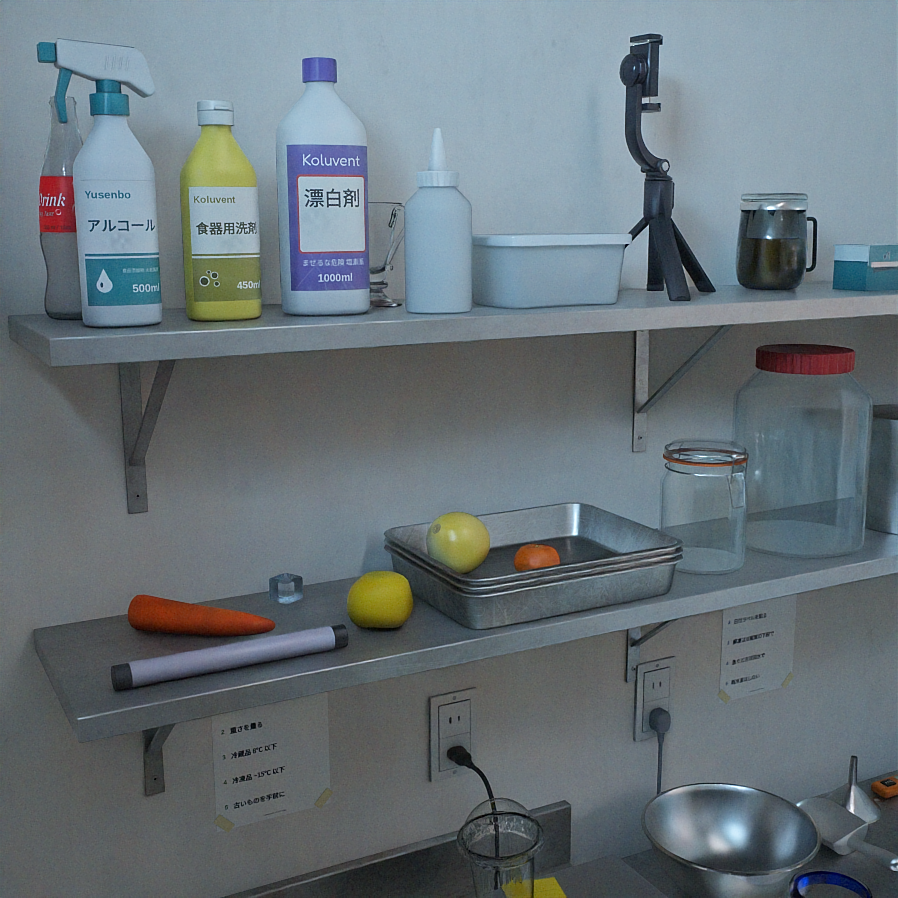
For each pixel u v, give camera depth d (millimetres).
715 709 1757
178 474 1297
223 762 1384
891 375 1811
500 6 1384
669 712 1703
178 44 1216
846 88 1664
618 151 1499
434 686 1509
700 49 1532
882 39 1680
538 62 1421
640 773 1707
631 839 1722
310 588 1380
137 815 1345
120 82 1026
